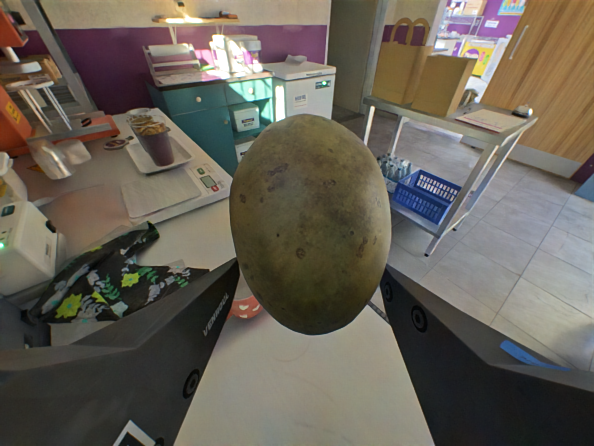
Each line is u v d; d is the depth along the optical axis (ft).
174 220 1.744
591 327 4.086
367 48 10.745
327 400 0.948
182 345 0.222
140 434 0.178
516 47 7.473
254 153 0.274
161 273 1.363
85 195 1.959
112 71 5.560
